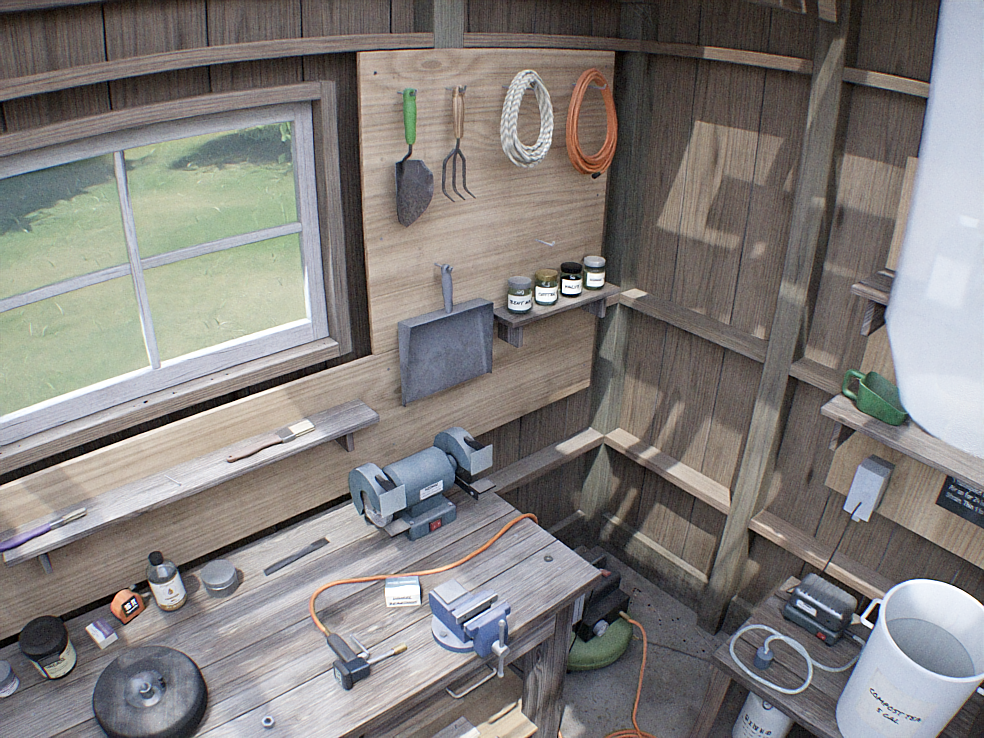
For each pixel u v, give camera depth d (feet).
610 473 9.244
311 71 4.683
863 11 4.853
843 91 5.092
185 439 4.789
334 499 6.498
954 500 5.251
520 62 5.496
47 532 4.002
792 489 7.069
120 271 4.198
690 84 6.483
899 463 5.623
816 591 6.119
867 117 5.208
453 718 6.420
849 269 5.839
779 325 6.307
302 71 4.666
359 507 5.593
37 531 3.940
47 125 3.411
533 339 7.005
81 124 3.491
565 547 5.661
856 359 6.055
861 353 5.995
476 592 5.179
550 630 5.423
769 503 7.369
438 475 5.625
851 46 4.931
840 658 5.879
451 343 6.126
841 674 5.704
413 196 5.259
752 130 6.141
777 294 6.532
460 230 5.815
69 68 3.298
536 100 5.785
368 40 4.585
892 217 5.348
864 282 4.841
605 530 9.587
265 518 5.574
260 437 5.181
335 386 5.568
